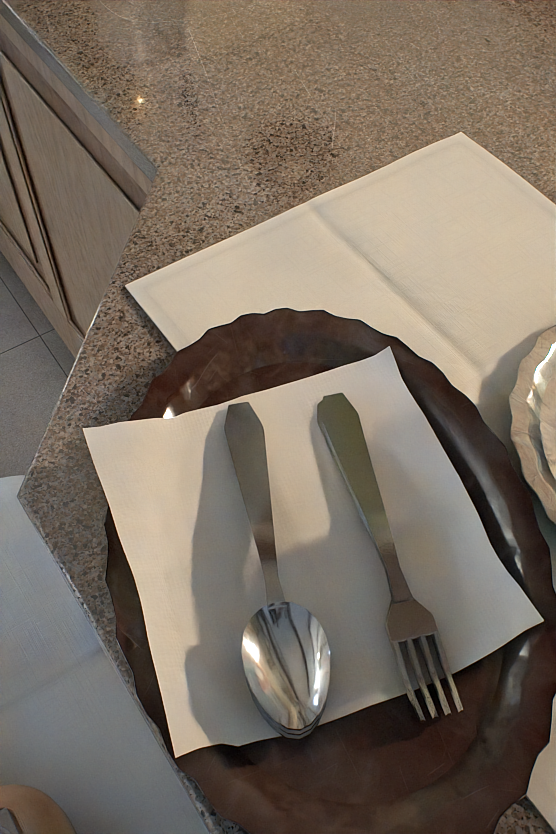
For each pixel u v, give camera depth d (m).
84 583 0.473
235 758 0.410
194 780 0.413
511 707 0.419
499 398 0.543
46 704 0.583
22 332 1.779
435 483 0.494
